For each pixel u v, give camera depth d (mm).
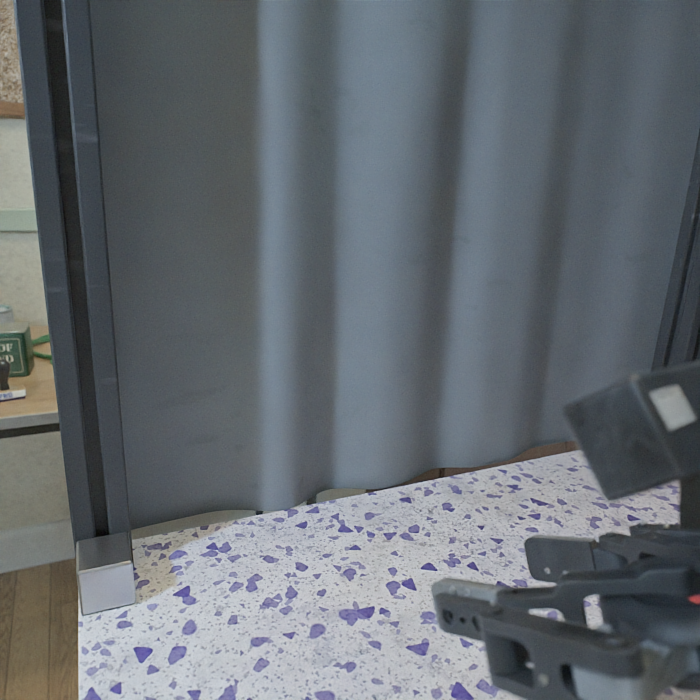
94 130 349
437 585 250
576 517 541
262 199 449
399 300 525
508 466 634
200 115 425
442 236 538
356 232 501
